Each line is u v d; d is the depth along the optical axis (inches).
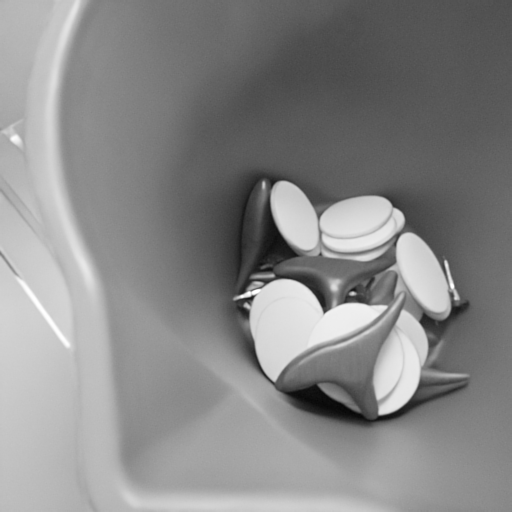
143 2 7.62
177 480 4.10
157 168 9.14
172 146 9.77
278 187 14.46
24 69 17.95
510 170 12.36
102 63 6.89
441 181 14.39
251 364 13.02
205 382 5.96
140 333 4.99
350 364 10.73
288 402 11.49
